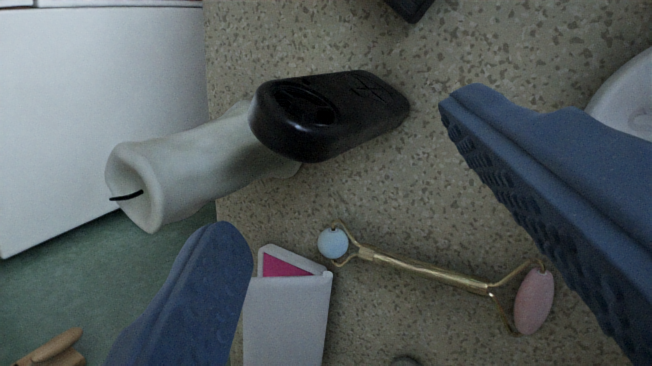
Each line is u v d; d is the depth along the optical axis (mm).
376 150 241
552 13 175
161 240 1010
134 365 60
